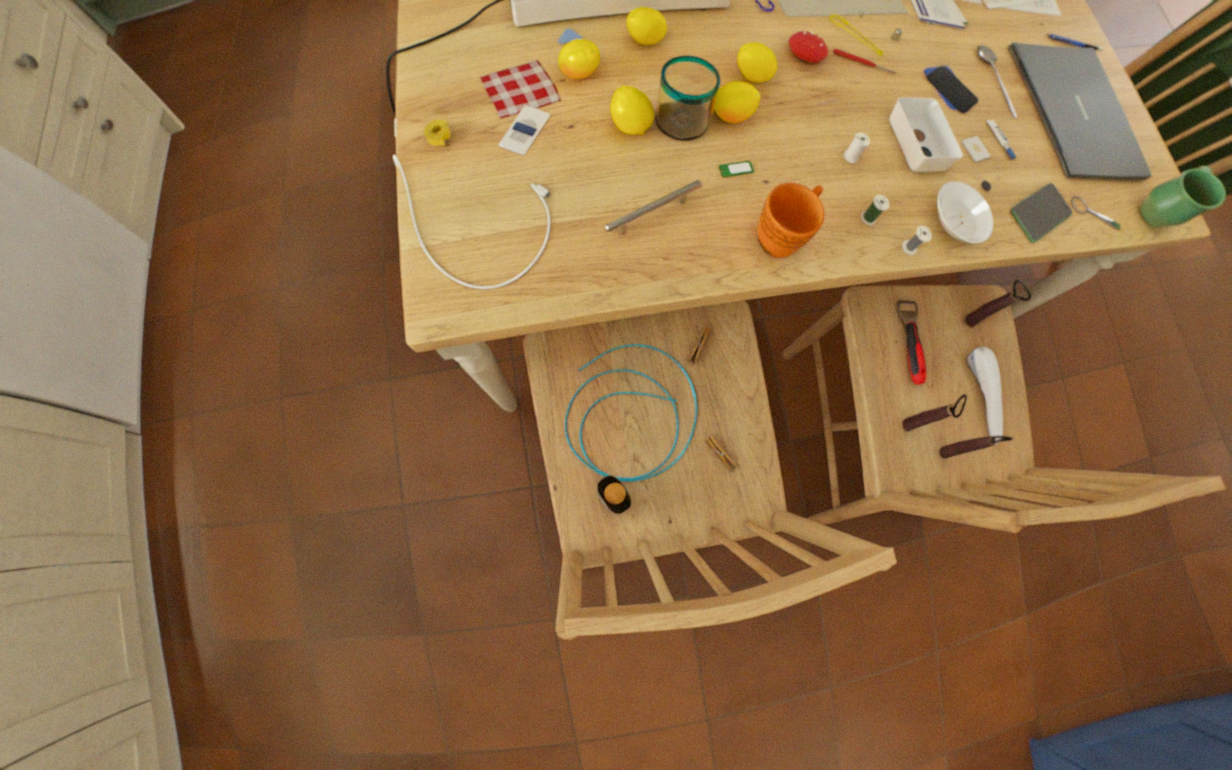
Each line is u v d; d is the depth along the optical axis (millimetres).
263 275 1640
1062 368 1557
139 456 1506
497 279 824
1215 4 1045
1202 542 1420
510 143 872
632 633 1418
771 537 894
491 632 1420
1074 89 900
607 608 664
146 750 1148
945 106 899
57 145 1175
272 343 1591
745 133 877
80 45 1263
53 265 1128
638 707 1374
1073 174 854
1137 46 1879
